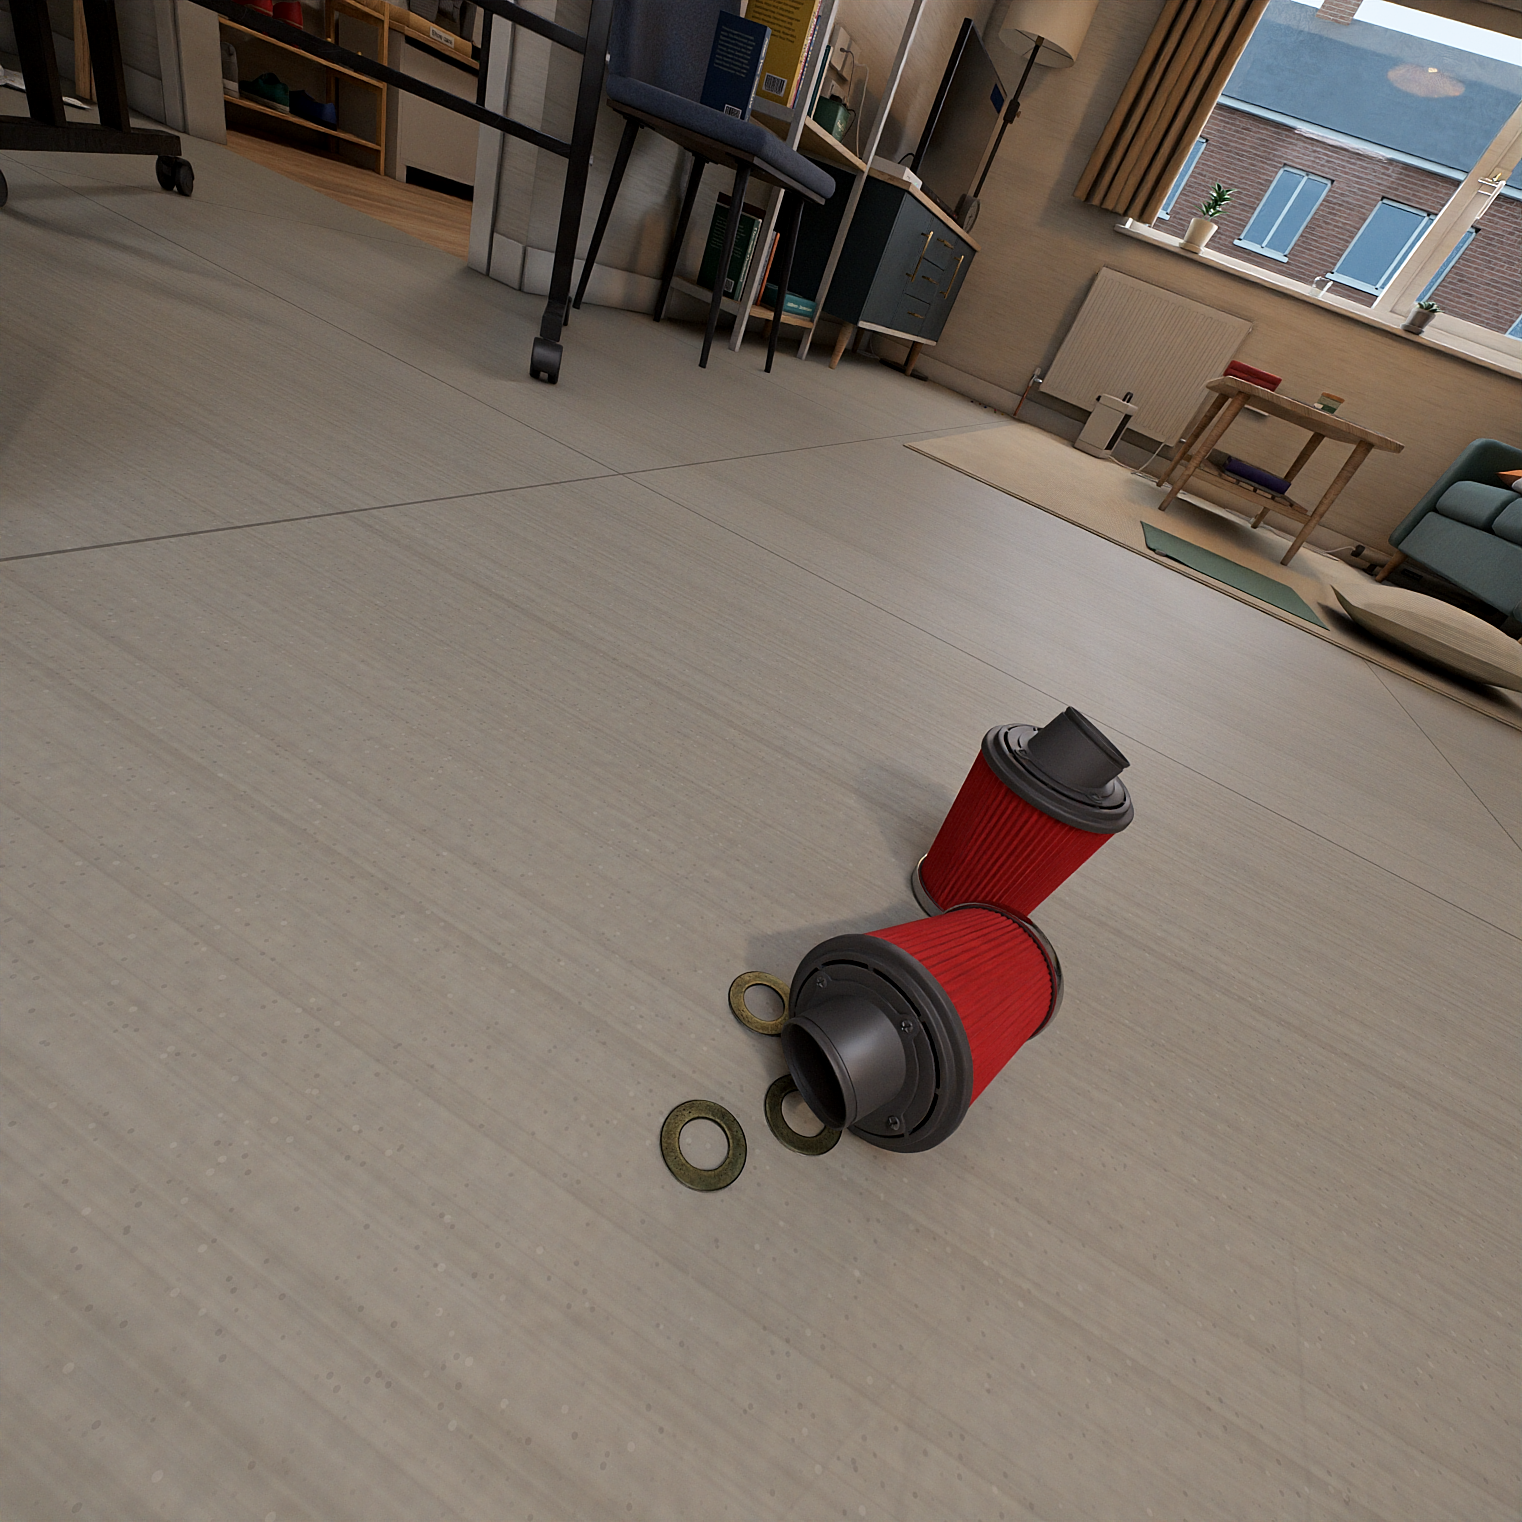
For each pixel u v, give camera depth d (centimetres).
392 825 36.6
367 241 163.7
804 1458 22.5
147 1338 20.0
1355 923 62.1
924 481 156.0
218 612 45.2
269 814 34.7
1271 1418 28.0
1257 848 67.3
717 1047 32.8
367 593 52.3
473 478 75.6
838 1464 22.7
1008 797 38.6
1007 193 340.9
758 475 114.4
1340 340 312.3
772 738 54.8
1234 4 273.7
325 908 31.9
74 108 175.4
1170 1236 32.8
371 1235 23.4
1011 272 352.5
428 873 35.1
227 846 32.7
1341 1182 38.6
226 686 40.5
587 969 33.8
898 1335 26.1
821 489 120.6
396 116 282.0
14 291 74.7
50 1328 19.6
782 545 91.2
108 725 35.8
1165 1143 36.8
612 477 90.4
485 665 50.1
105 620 41.4
